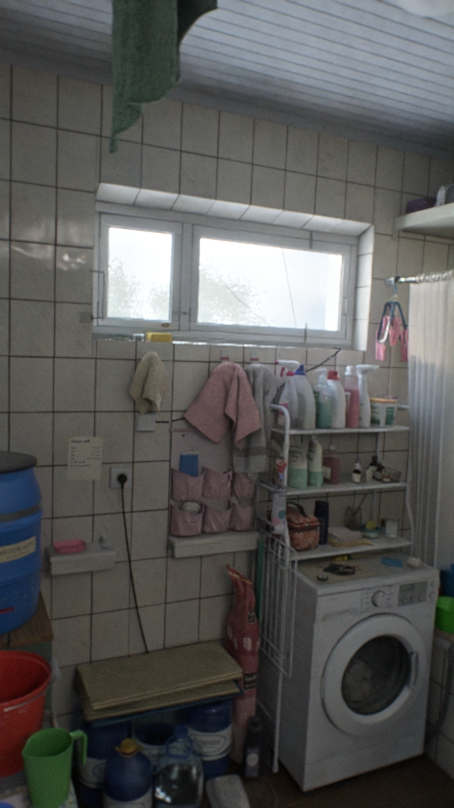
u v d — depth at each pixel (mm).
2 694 1742
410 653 2379
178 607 2495
